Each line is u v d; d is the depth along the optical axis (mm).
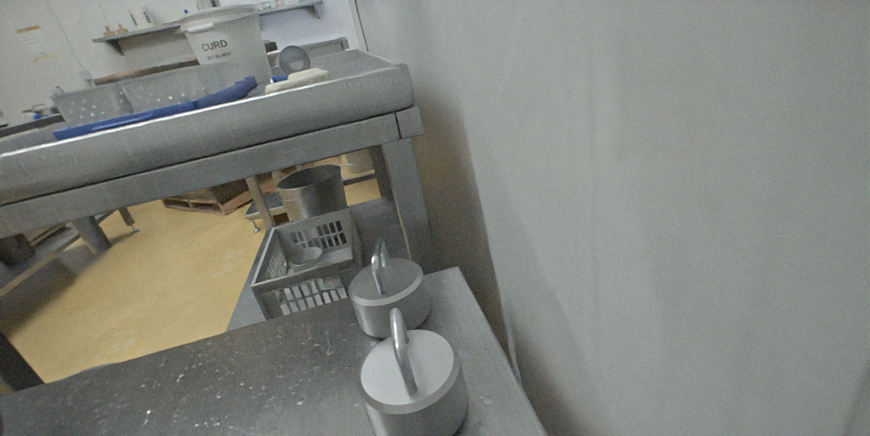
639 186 191
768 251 133
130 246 2644
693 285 172
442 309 426
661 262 190
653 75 163
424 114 779
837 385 122
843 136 104
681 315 185
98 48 3989
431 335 324
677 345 194
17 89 3982
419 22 597
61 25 3860
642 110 175
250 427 337
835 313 117
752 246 139
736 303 152
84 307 1998
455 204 700
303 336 431
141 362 445
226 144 456
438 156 745
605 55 190
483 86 381
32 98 4036
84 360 1594
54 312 2012
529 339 455
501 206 426
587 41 201
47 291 2257
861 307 110
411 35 692
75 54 3954
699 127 148
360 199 2600
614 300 242
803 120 112
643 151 182
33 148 421
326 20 4300
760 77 121
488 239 524
